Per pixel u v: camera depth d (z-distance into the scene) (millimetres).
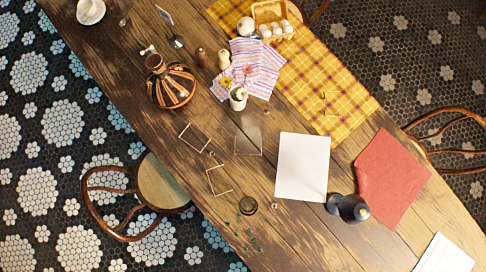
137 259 1804
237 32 1196
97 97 1943
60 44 1998
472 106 1935
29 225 1828
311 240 1087
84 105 1936
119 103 1158
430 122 1919
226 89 1154
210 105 1156
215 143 1136
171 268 1797
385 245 1083
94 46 1191
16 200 1850
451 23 2022
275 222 1096
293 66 1176
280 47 1187
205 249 1813
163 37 1195
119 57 1184
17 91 1953
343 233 1090
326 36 1999
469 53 1990
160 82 999
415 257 1075
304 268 1073
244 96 873
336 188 1112
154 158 1431
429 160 1425
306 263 1075
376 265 1073
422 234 1087
